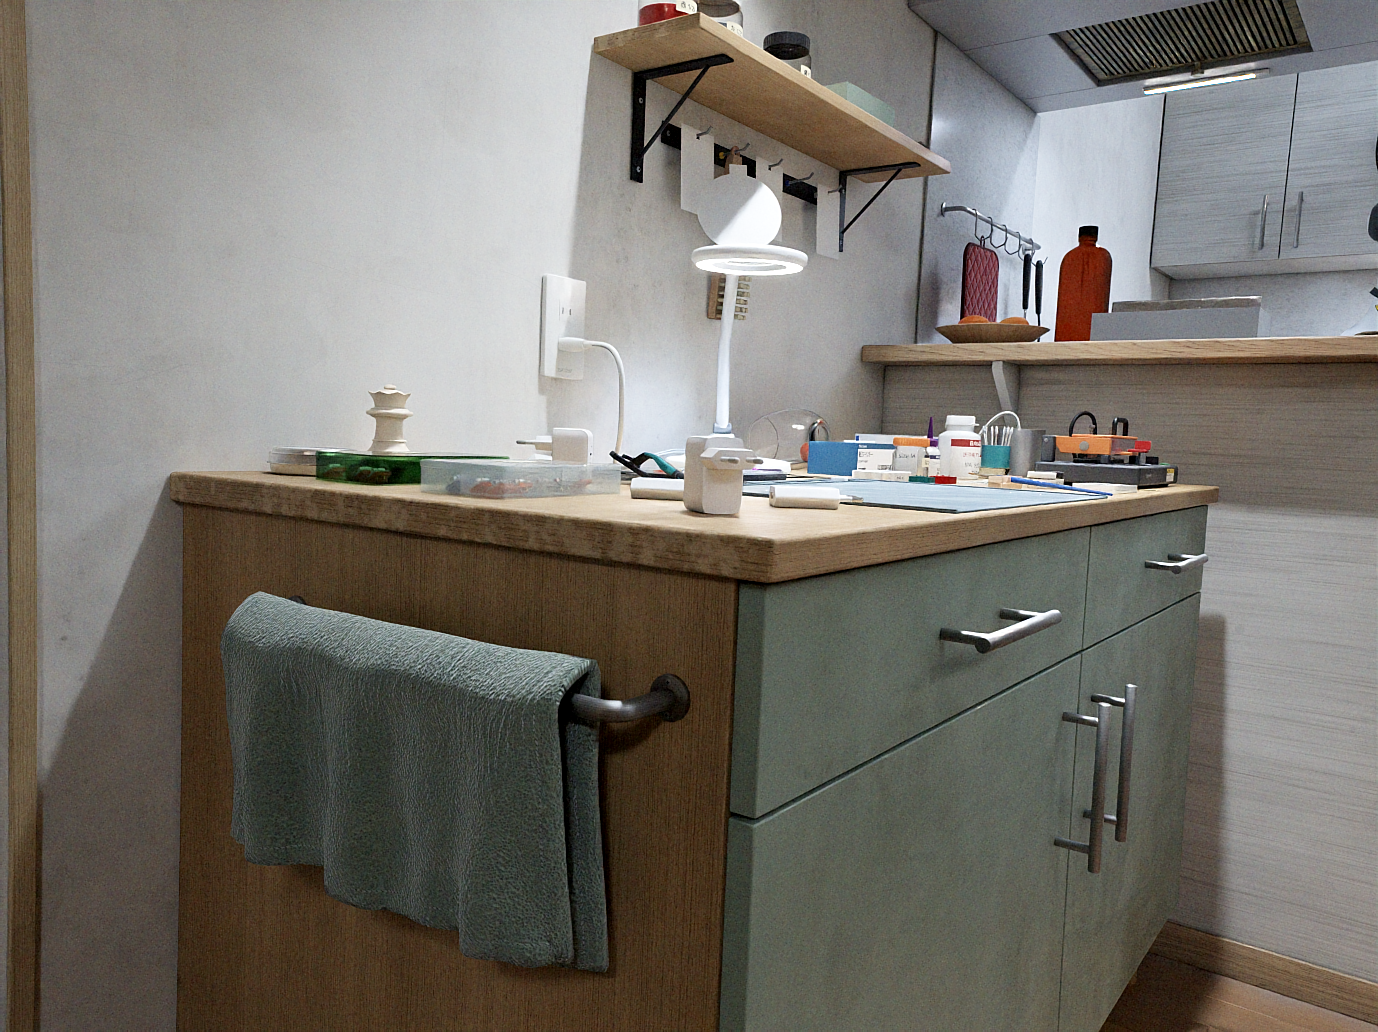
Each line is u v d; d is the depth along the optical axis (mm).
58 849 853
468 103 1128
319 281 998
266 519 833
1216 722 1692
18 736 816
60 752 847
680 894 606
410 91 1066
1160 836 1499
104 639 866
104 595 863
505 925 582
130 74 849
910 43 1974
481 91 1141
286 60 955
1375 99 3200
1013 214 2470
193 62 888
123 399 863
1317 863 1621
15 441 797
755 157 1584
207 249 909
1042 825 1025
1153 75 2277
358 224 1028
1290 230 3336
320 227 995
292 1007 837
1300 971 1635
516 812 577
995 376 1791
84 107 823
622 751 628
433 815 620
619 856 632
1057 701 1034
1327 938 1619
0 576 813
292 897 832
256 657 711
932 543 720
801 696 608
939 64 2066
